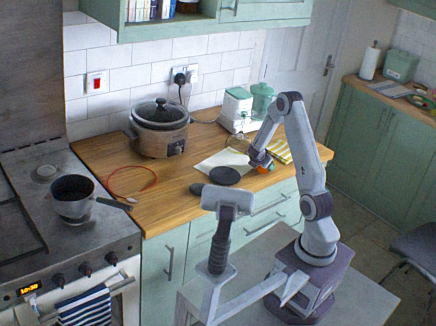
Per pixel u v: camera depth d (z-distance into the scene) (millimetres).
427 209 2638
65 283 1198
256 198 1683
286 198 1767
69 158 1583
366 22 2722
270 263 1423
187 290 1276
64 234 1239
